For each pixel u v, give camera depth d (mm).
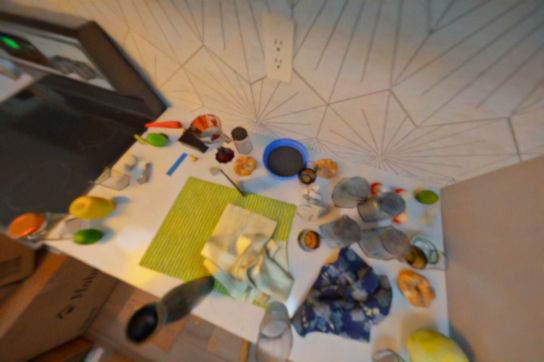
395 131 389
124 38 421
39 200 483
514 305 291
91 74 453
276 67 343
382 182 529
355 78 312
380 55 267
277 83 383
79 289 931
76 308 944
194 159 537
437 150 396
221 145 469
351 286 374
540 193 305
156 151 563
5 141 569
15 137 577
